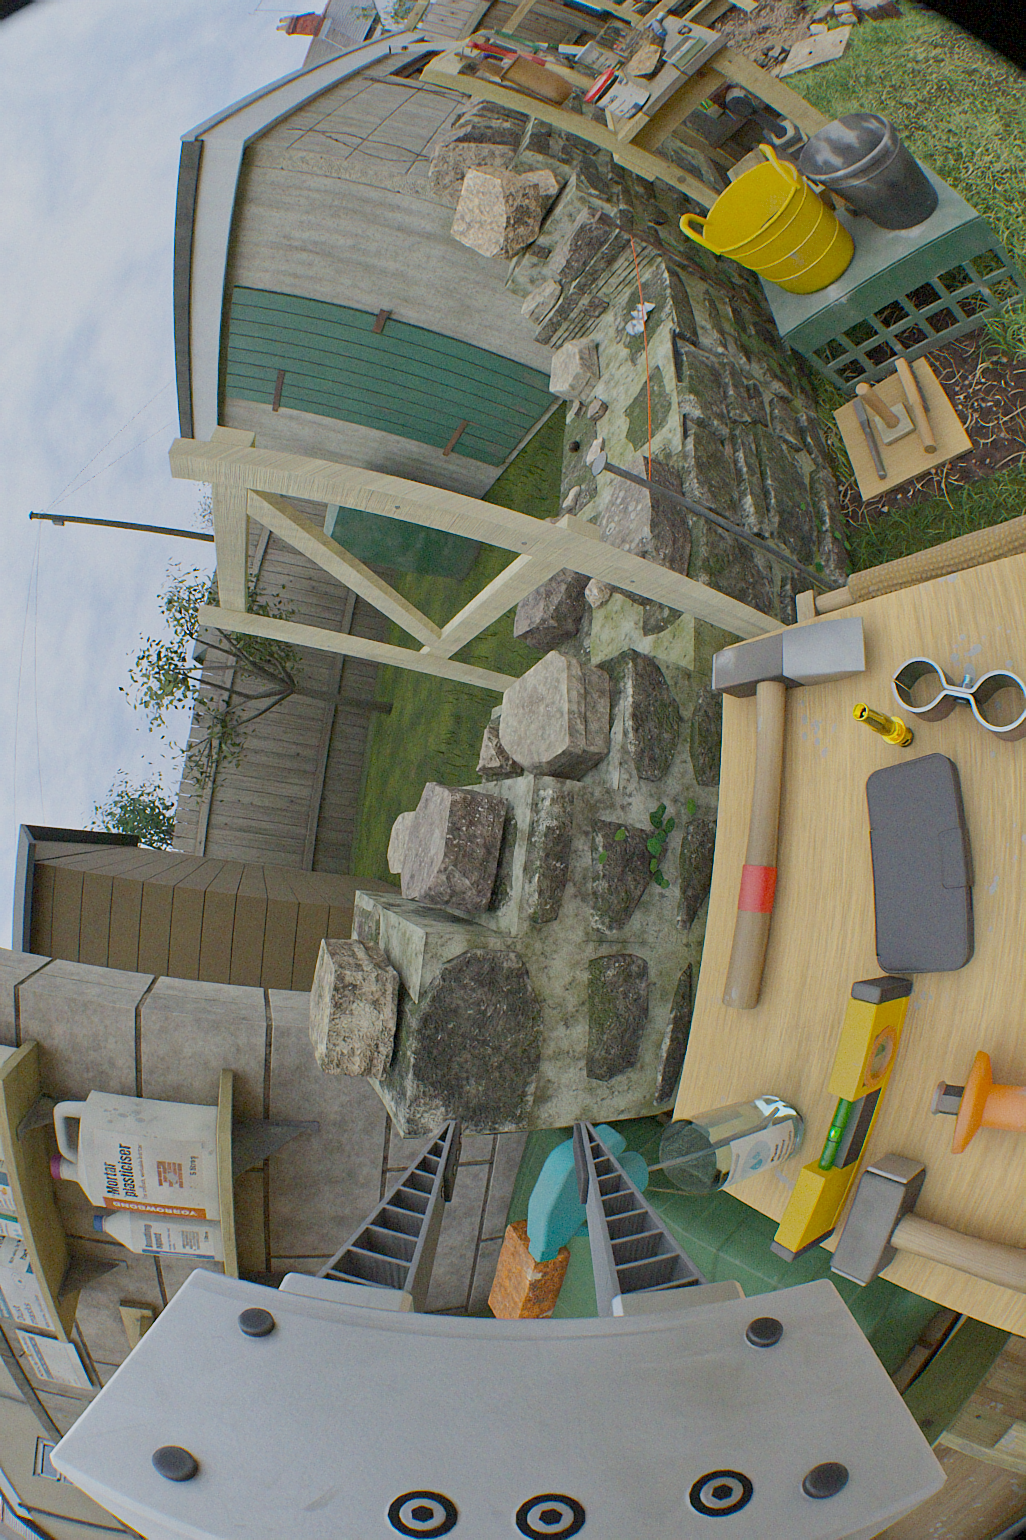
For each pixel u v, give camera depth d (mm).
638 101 437
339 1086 877
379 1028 563
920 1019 300
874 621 383
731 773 532
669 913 659
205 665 4636
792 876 443
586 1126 163
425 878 646
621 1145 310
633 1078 631
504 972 568
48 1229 562
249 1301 63
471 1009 551
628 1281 91
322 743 5005
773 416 851
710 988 509
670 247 824
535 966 592
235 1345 52
